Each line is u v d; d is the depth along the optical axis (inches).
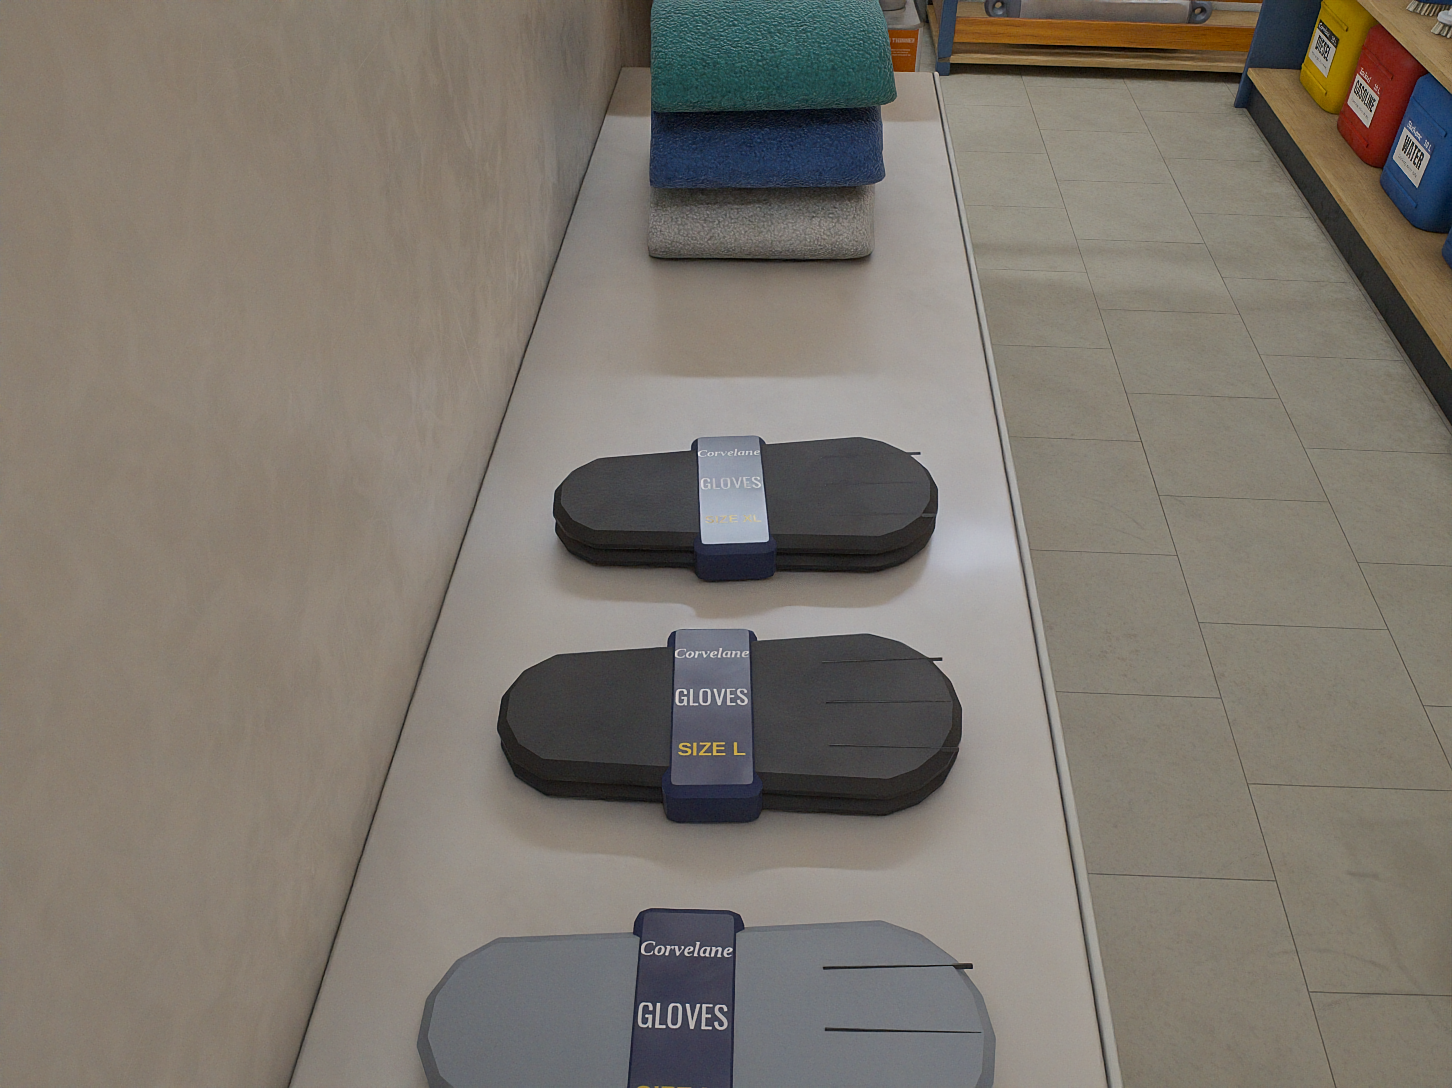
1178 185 113.10
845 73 28.54
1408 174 97.83
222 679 13.98
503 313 27.16
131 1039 12.07
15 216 9.76
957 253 32.76
